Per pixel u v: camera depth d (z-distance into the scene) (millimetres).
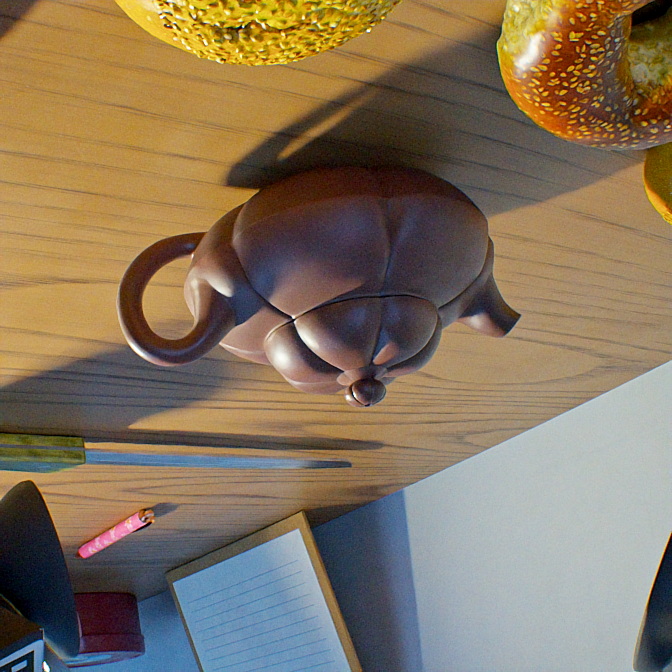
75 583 993
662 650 200
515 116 334
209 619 947
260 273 325
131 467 643
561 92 274
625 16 252
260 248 322
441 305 349
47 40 266
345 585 890
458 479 790
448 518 794
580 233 425
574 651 676
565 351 565
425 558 811
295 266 320
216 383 526
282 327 340
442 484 804
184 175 339
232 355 493
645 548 638
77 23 262
